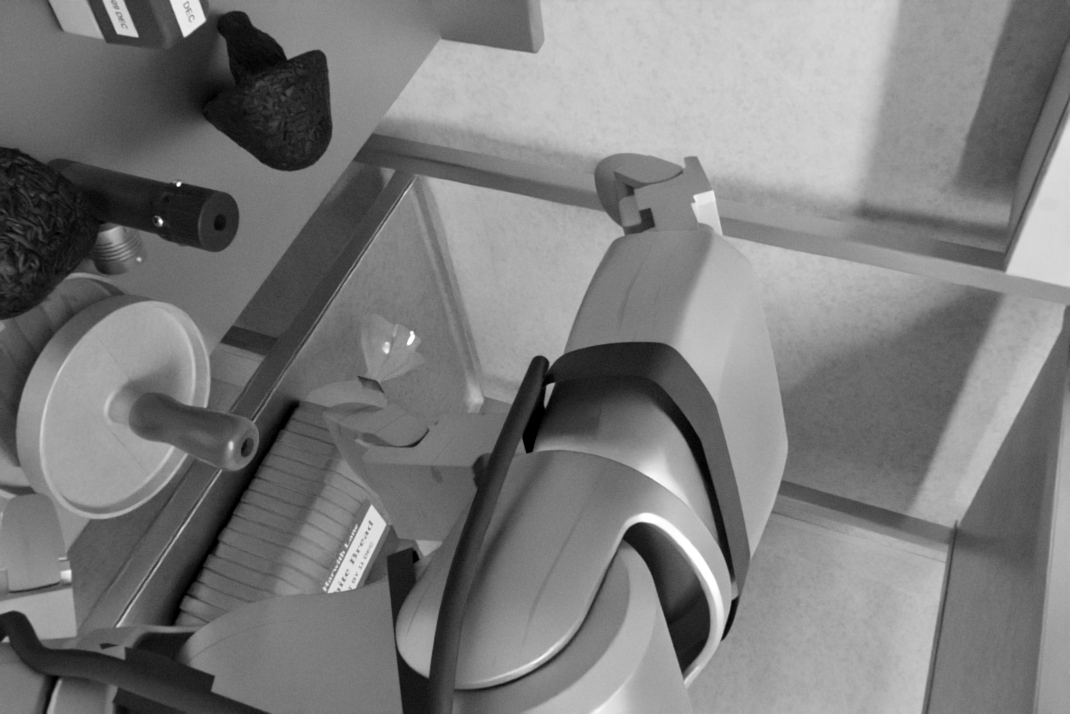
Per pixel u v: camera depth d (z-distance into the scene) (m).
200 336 0.556
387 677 0.159
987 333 0.947
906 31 0.732
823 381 1.109
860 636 1.388
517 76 0.925
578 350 0.210
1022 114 0.748
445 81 0.968
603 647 0.151
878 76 0.771
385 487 0.246
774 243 0.855
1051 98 0.691
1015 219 0.721
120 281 0.582
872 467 1.207
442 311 1.166
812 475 1.277
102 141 0.543
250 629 0.172
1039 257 0.700
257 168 0.679
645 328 0.210
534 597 0.158
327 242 1.296
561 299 1.186
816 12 0.749
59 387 0.479
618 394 0.203
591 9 0.830
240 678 0.161
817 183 0.883
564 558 0.165
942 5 0.705
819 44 0.770
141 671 0.150
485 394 1.460
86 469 0.510
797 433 1.213
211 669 0.166
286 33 0.674
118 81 0.544
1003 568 0.800
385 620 0.172
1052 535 0.664
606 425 0.199
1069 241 0.679
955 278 0.804
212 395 1.816
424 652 0.157
